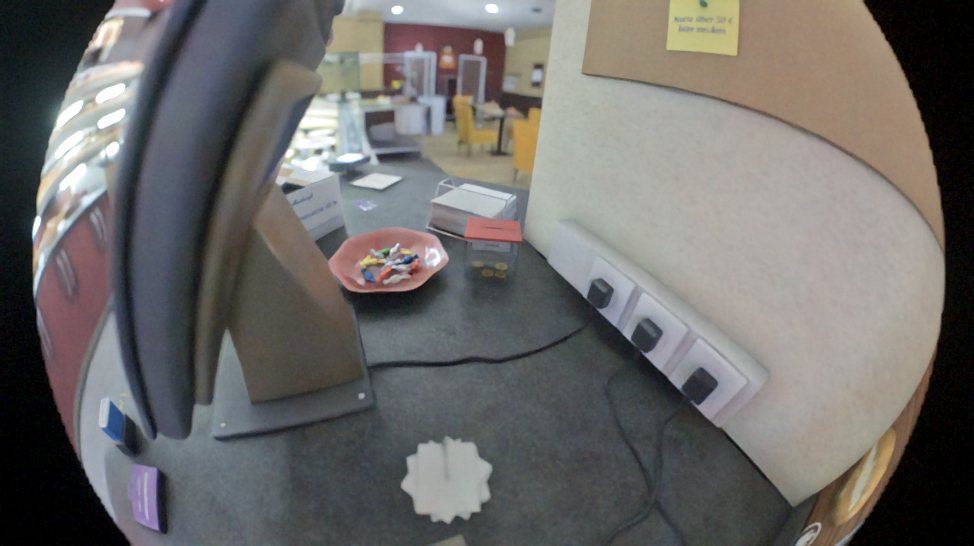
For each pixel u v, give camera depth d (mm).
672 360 359
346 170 1004
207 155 87
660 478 264
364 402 328
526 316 503
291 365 291
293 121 203
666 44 289
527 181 4058
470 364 410
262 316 245
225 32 63
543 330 478
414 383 374
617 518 237
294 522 199
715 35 227
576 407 361
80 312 726
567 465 294
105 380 754
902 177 78
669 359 364
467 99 7266
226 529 159
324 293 302
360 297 504
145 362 101
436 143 5764
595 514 244
